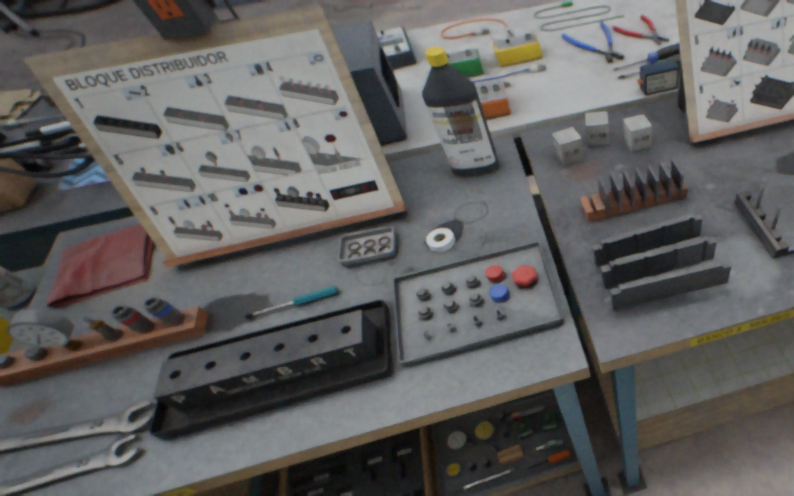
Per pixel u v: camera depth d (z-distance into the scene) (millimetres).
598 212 900
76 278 866
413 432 1345
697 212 911
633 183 967
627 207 912
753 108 1015
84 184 1046
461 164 977
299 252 901
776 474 1499
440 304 811
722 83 977
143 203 831
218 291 856
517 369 736
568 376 737
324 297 836
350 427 695
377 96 1007
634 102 1161
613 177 889
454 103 870
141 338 776
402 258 880
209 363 712
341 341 720
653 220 905
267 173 855
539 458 1336
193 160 821
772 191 919
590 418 1635
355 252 886
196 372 701
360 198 910
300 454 685
